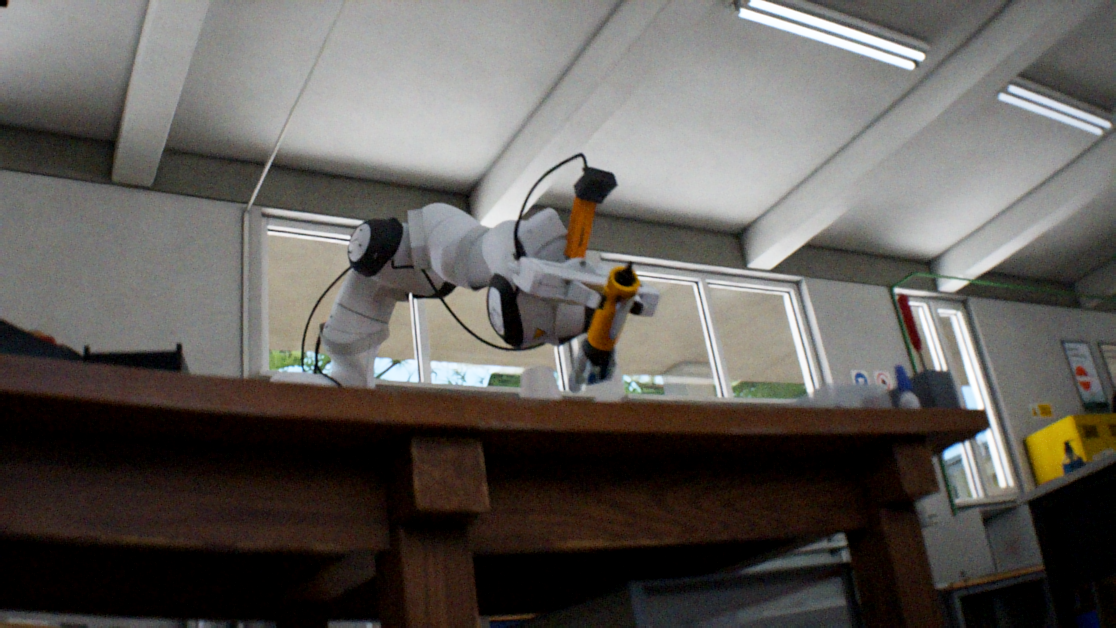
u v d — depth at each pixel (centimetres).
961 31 451.3
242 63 425.3
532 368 99.6
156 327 424.8
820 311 607.5
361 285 178.7
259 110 455.0
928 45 455.0
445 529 85.5
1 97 425.0
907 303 124.2
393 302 181.0
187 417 76.8
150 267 438.6
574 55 443.5
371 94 453.6
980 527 481.7
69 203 437.6
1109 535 243.8
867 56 463.0
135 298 427.7
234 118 458.2
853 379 587.6
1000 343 675.8
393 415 82.4
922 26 445.8
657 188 551.2
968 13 439.6
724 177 548.3
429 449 84.3
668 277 581.4
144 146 430.5
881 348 614.4
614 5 416.9
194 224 459.8
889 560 104.7
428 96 459.1
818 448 106.7
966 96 459.5
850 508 108.7
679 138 509.8
